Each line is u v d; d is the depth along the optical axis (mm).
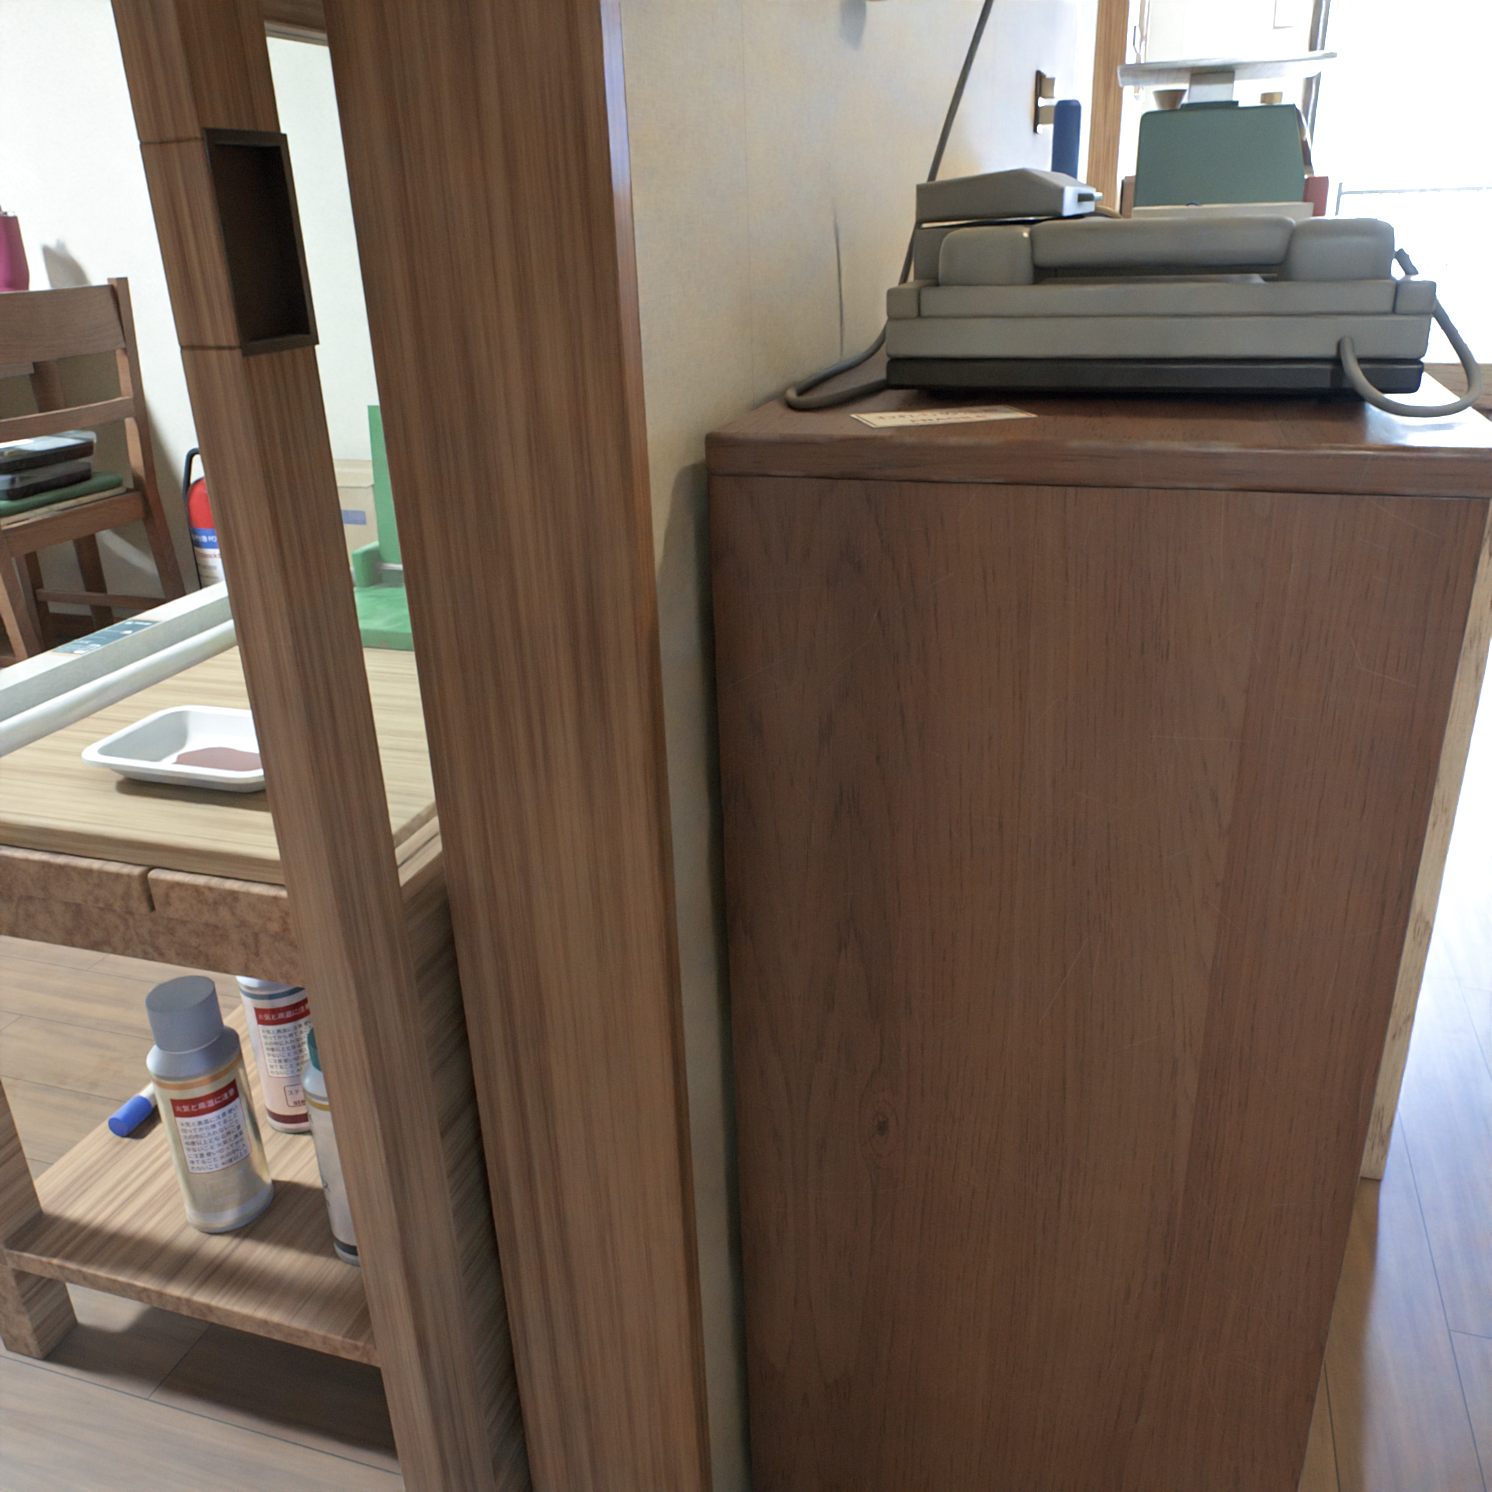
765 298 707
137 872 779
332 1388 1033
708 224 612
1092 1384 752
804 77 740
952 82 1187
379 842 634
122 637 1099
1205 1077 652
